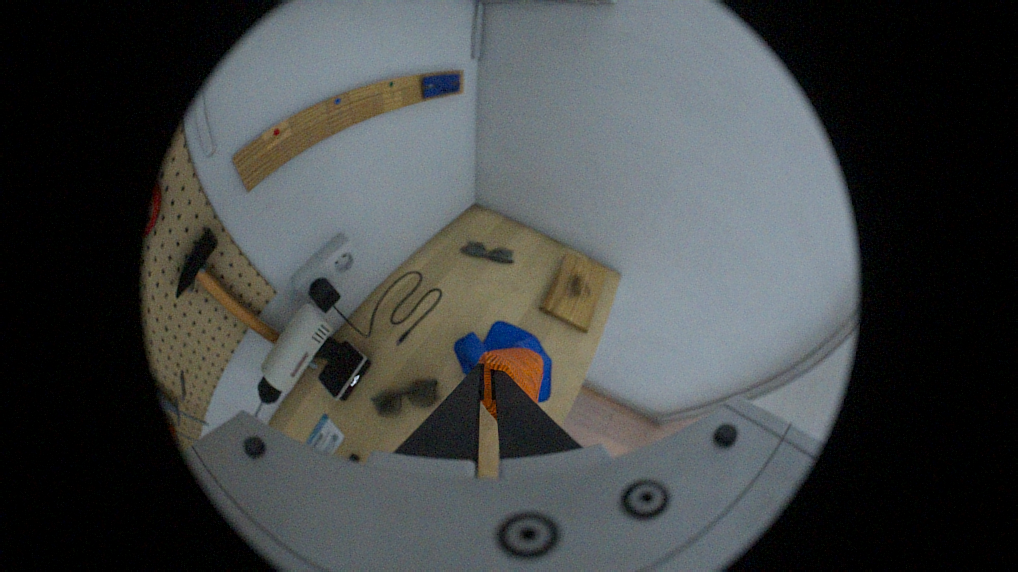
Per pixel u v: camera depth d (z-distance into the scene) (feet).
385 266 1.633
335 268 1.062
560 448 0.166
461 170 1.843
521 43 0.886
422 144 1.300
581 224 1.824
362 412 1.100
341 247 1.041
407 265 1.787
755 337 1.198
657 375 2.612
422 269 1.774
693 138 0.802
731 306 1.291
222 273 0.435
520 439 0.187
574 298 1.645
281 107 0.383
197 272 0.254
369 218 1.268
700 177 0.939
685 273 1.475
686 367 2.140
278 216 0.682
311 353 0.786
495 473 0.988
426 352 1.390
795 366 0.743
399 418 1.122
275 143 0.447
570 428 3.574
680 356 2.099
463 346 1.350
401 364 1.323
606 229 1.710
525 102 1.269
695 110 0.661
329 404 1.078
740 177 0.712
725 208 0.928
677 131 0.845
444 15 0.606
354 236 1.225
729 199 0.867
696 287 1.472
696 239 1.236
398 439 1.045
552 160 1.539
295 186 0.699
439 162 1.553
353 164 0.948
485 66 1.137
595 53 0.748
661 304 1.846
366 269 1.458
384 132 0.992
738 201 0.820
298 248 0.877
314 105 0.500
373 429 1.051
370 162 1.041
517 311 1.617
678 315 1.784
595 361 3.303
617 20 0.468
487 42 0.952
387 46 0.577
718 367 1.764
